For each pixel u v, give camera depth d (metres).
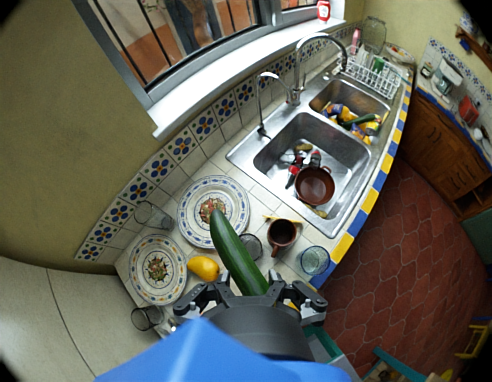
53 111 0.203
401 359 0.634
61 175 0.293
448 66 0.379
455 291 0.672
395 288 1.002
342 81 0.787
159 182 0.580
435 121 0.771
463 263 0.745
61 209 0.329
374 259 1.164
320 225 0.536
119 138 0.383
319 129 0.750
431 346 0.517
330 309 1.095
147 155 0.489
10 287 0.120
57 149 0.255
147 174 0.518
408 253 1.081
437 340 0.511
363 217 0.515
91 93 0.256
